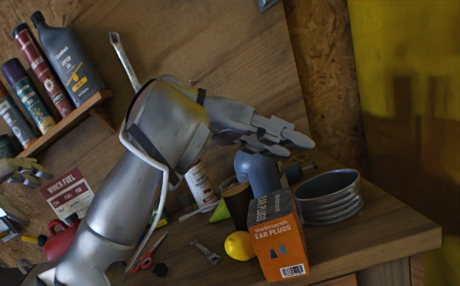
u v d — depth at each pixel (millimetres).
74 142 970
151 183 255
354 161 871
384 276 470
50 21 810
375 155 793
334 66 751
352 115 805
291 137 370
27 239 1073
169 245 840
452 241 600
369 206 501
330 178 559
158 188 264
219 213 752
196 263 670
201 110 246
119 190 259
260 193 641
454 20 420
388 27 562
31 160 570
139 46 781
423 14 470
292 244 424
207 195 858
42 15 729
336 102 795
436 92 501
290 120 815
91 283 301
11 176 553
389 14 547
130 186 255
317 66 758
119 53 771
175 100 231
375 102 700
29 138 898
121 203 263
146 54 788
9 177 550
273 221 412
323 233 511
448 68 460
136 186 254
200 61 775
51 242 1027
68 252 304
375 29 603
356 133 828
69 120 806
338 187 561
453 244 600
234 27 721
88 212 286
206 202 870
